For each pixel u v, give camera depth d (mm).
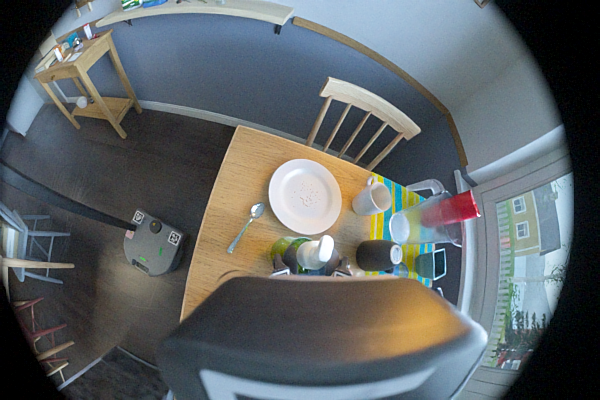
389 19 386
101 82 777
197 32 571
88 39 320
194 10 346
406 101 736
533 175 244
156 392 481
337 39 548
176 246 845
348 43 552
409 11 313
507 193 393
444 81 520
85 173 870
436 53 420
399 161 1063
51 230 652
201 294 336
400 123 549
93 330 614
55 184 734
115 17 254
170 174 1076
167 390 544
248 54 705
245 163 435
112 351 565
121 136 994
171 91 973
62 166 787
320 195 456
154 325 805
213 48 672
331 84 469
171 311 867
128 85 813
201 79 878
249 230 398
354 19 442
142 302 824
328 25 501
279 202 416
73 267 680
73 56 280
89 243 786
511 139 300
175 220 1019
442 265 433
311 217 435
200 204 1085
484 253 470
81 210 378
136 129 1073
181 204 1053
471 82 429
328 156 504
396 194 541
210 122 1243
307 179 459
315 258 190
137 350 703
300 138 1284
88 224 812
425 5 252
